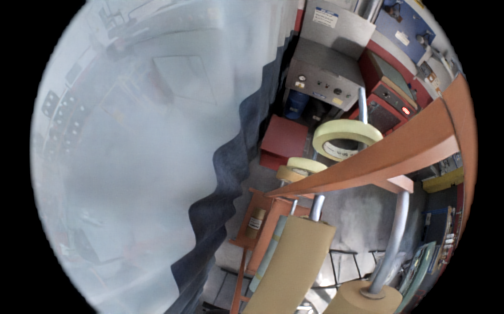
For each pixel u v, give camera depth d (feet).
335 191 4.722
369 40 2.027
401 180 0.284
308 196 1.190
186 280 1.063
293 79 3.168
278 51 2.276
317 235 0.625
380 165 0.262
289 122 3.597
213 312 1.233
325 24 2.309
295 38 3.237
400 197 0.296
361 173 0.343
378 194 4.549
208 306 1.580
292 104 4.626
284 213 2.656
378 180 0.318
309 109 4.743
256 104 1.989
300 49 2.730
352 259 3.589
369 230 3.992
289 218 0.809
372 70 2.137
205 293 3.203
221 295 3.219
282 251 0.679
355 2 1.232
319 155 5.249
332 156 0.684
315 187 0.702
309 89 3.252
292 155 3.273
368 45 2.190
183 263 1.208
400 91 1.706
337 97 3.040
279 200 2.754
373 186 4.702
